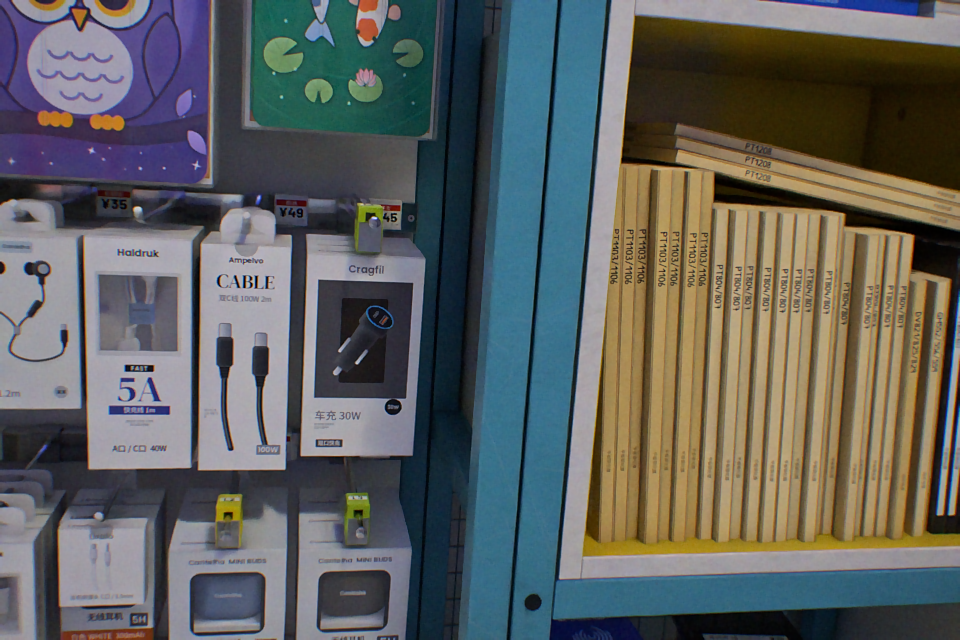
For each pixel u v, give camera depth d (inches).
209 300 28.35
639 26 24.76
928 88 37.68
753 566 26.55
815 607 27.17
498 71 23.17
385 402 30.06
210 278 28.22
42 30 26.75
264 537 30.45
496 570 24.90
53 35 26.83
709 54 31.11
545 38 22.29
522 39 22.19
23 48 26.75
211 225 36.31
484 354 23.87
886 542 27.77
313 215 36.10
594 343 24.21
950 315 27.32
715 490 26.80
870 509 27.90
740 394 26.32
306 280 28.65
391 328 29.46
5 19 26.50
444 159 37.77
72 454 36.17
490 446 24.15
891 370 27.04
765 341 25.94
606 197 23.47
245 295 28.53
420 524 40.78
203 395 28.87
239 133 35.82
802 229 25.38
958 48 24.72
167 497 38.16
